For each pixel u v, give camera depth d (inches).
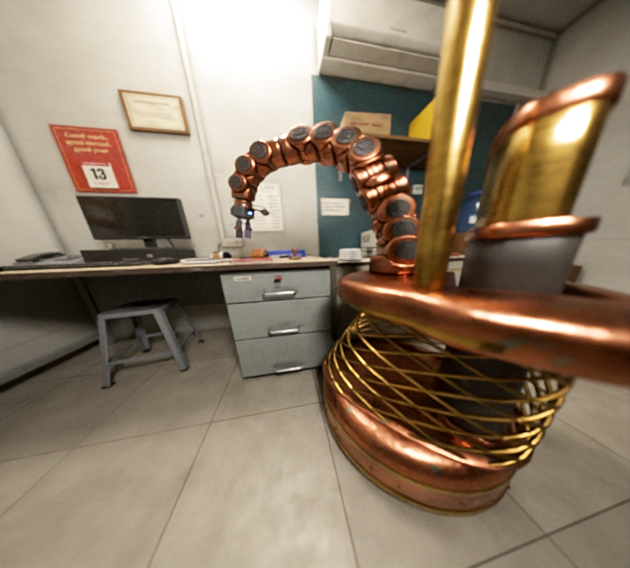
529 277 10.26
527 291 10.46
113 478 17.73
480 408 13.69
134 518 14.98
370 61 37.00
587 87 7.93
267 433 21.71
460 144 8.99
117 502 15.99
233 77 36.95
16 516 15.29
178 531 14.20
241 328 26.25
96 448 20.56
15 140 33.77
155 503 15.85
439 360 25.98
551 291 10.03
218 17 34.04
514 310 8.18
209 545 13.48
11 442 21.52
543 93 47.78
